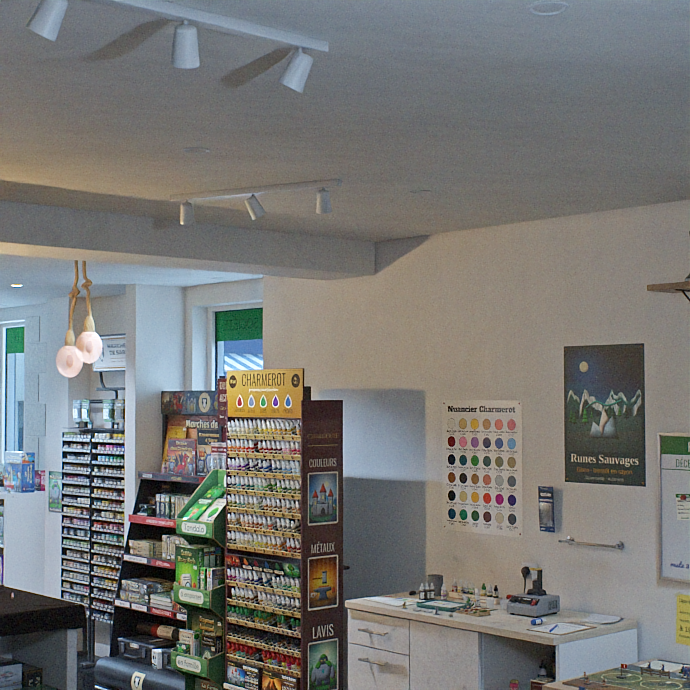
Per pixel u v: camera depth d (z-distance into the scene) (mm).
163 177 4562
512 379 5757
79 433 8753
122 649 7658
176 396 7936
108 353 8386
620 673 4806
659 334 5177
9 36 2783
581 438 5457
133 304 8009
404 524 6252
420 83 3204
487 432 5859
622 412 5301
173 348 8170
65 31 2746
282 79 2775
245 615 6198
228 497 6321
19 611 4031
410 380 6248
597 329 5411
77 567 8716
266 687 6057
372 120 3631
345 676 6545
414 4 2561
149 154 4132
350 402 6574
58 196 4987
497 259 5845
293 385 5982
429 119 3619
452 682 5244
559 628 5010
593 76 3137
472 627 5150
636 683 4639
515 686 5112
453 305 6045
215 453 7043
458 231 6034
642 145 3996
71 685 4145
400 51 2908
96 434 8585
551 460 5577
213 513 6438
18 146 3997
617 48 2886
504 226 5818
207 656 6404
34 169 4399
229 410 6354
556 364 5571
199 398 7750
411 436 6233
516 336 5747
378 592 6378
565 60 2988
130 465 7984
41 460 9618
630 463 5265
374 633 5539
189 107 3465
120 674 7465
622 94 3324
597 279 5418
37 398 9679
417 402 6208
